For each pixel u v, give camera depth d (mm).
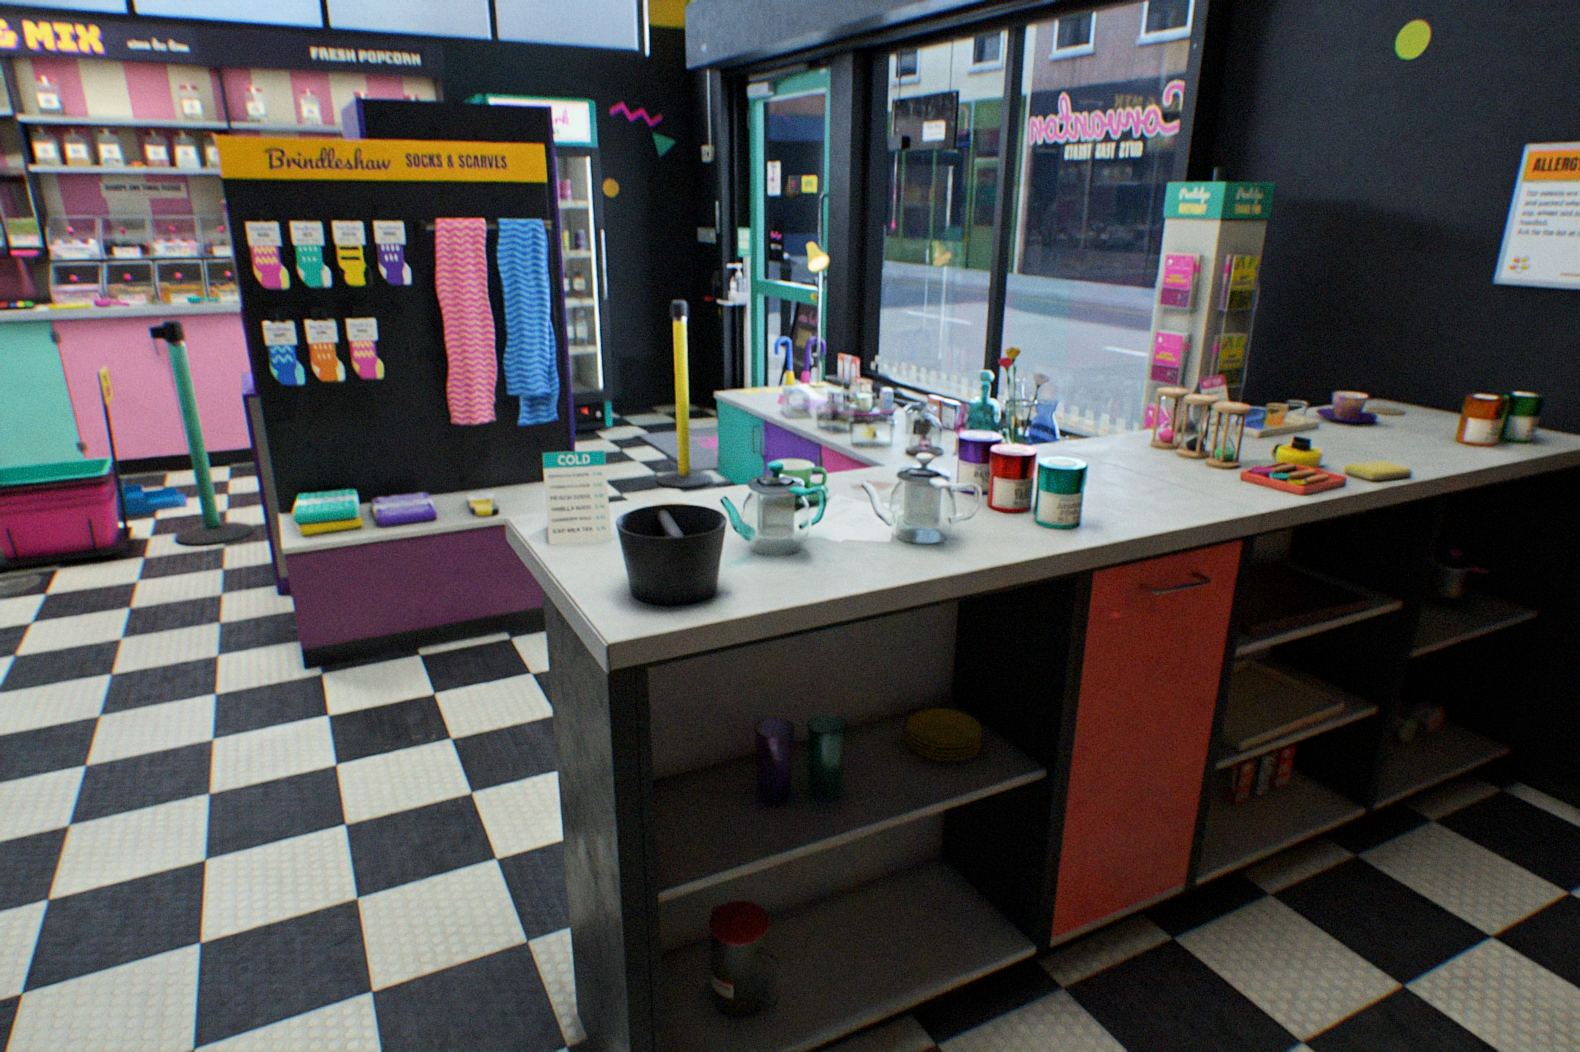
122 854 2293
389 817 2433
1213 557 1788
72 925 2070
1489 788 2575
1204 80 3049
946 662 1983
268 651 3312
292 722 2868
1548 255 2362
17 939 2030
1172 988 1918
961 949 1880
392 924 2077
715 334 6885
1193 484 1951
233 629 3478
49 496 3978
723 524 1366
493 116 3353
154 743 2755
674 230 6863
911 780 1742
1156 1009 1869
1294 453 2053
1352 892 2186
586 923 1649
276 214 3103
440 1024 1827
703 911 1883
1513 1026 1834
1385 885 2209
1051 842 1817
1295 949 2020
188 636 3421
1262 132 2989
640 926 1434
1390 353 2745
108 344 5100
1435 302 2619
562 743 1606
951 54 4293
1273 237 3008
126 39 4985
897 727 1916
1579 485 2354
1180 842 2012
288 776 2602
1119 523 1716
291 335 3101
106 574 3974
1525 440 2285
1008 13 3987
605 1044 1657
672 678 1696
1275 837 2214
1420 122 2586
